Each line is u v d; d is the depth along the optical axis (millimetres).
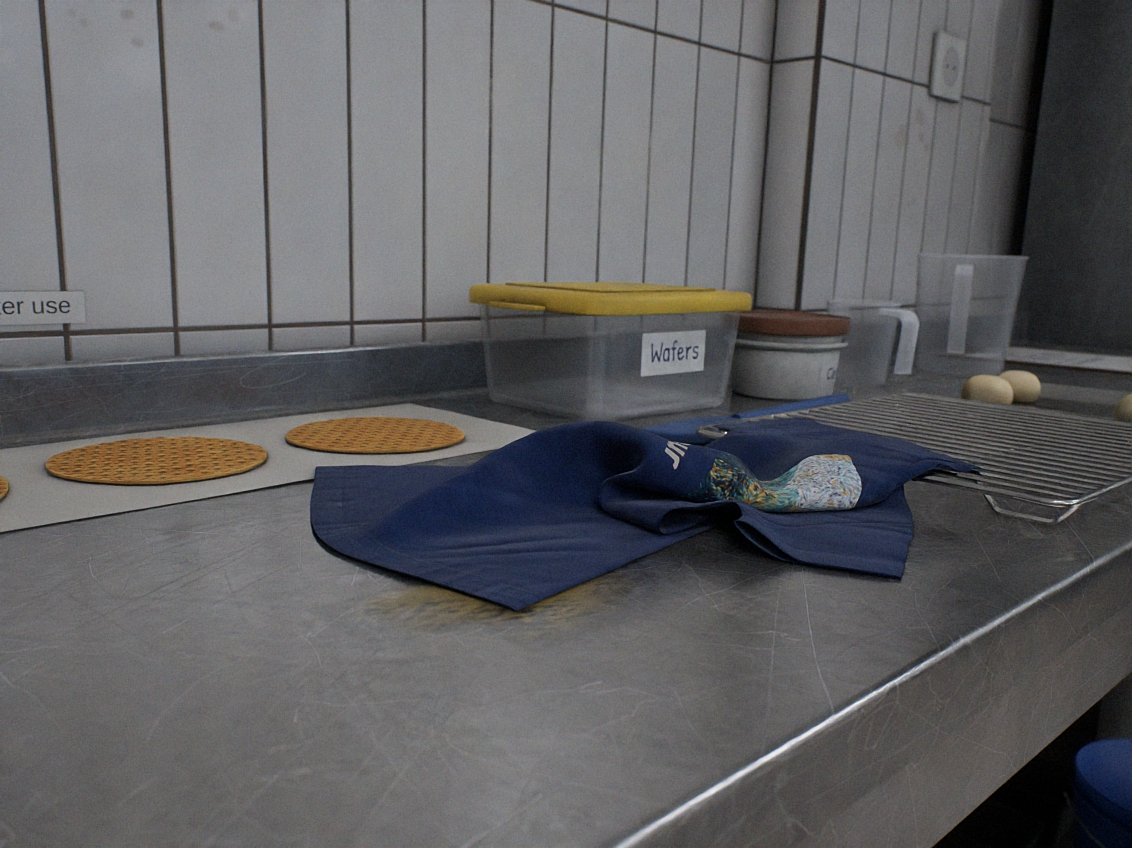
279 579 410
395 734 285
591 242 1047
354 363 832
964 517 543
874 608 399
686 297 805
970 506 567
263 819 242
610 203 1059
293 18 775
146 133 710
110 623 359
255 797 252
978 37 1445
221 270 765
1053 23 1660
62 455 600
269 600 386
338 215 829
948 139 1432
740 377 964
